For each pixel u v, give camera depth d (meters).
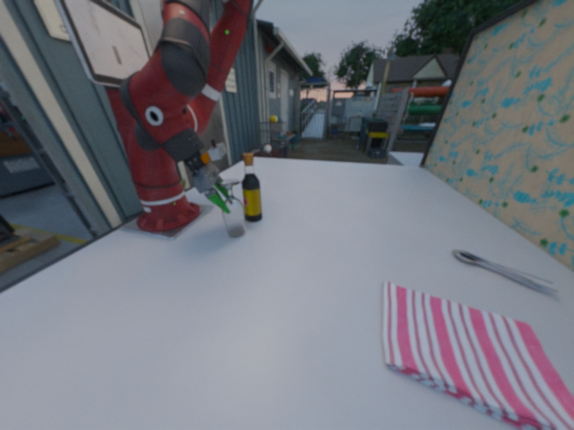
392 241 0.551
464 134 0.880
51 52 1.042
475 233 0.583
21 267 1.468
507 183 0.638
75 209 1.588
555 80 0.535
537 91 0.580
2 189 2.588
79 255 0.509
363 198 0.817
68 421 0.237
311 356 0.297
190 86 0.324
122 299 0.389
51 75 1.053
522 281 0.413
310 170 1.197
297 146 6.112
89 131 1.235
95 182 1.288
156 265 0.474
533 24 0.620
